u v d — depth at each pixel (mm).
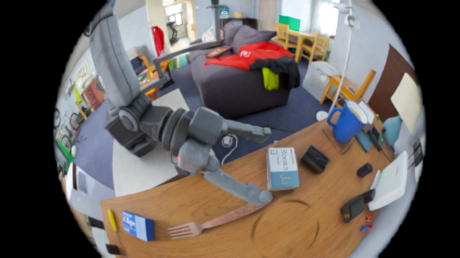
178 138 133
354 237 101
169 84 1722
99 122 1354
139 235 109
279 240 148
